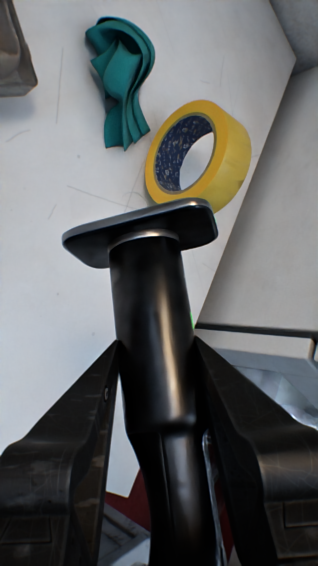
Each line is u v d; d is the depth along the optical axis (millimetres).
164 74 430
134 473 387
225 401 119
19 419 304
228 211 511
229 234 512
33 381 313
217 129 338
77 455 96
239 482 125
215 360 140
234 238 545
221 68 508
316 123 574
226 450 131
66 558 84
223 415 120
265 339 419
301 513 88
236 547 119
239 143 340
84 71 354
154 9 421
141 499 1380
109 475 365
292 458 91
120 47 335
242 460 104
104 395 128
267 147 621
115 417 372
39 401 317
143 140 405
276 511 88
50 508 88
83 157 352
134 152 396
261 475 89
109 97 368
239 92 537
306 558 81
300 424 106
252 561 102
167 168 407
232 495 122
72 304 341
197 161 468
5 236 299
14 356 303
